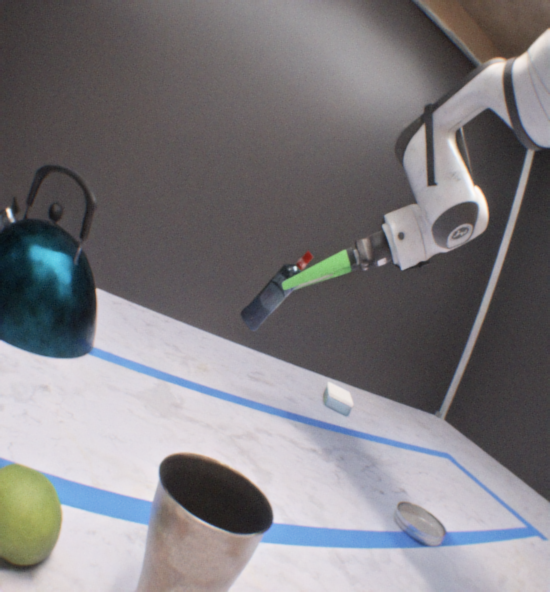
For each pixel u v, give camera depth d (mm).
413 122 649
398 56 1180
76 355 632
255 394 895
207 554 243
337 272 805
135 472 454
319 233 1222
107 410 545
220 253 1132
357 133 1192
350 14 1095
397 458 916
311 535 497
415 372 1486
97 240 1008
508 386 1365
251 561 405
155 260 1074
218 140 1059
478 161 1385
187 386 760
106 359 690
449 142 639
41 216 942
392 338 1408
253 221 1144
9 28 793
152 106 979
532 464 1192
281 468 636
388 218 737
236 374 958
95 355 681
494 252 1513
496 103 496
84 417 499
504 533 734
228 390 842
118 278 1049
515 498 995
